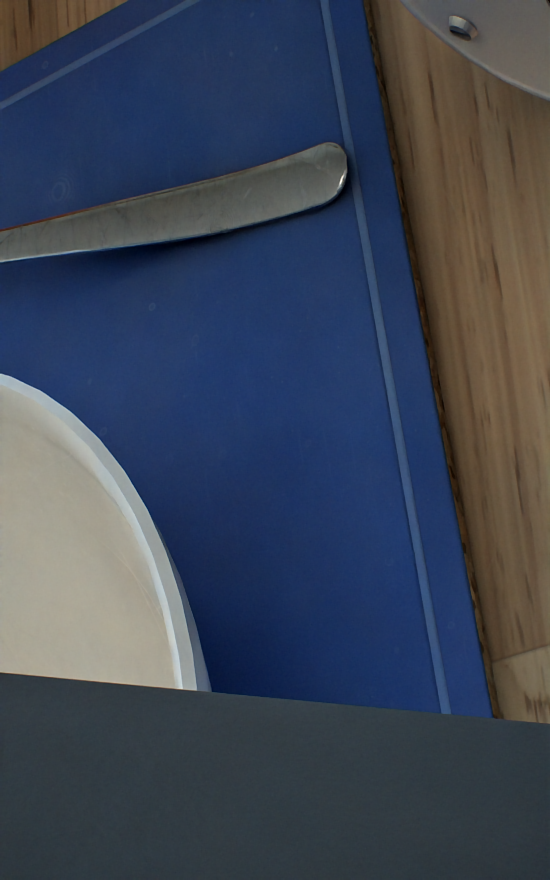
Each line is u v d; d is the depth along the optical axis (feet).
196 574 1.221
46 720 0.296
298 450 1.212
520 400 1.167
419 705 1.115
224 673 1.188
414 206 1.250
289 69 1.312
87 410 1.307
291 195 1.269
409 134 1.270
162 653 1.113
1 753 0.284
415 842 0.269
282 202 1.271
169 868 0.255
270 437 1.226
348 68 1.287
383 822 0.274
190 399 1.267
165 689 0.312
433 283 1.224
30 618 1.204
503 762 0.298
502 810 0.281
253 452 1.229
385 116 1.266
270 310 1.257
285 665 1.168
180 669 0.951
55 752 0.286
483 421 1.175
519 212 1.209
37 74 1.432
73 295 1.346
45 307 1.355
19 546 1.186
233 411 1.246
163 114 1.356
